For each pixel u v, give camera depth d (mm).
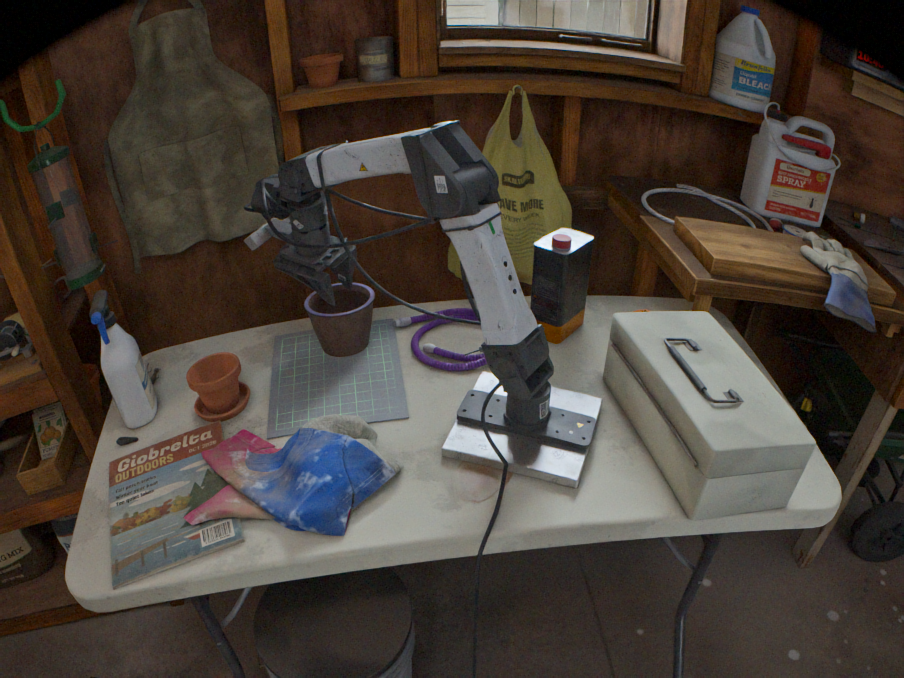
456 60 921
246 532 892
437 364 1041
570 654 1645
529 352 836
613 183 1174
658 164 1245
